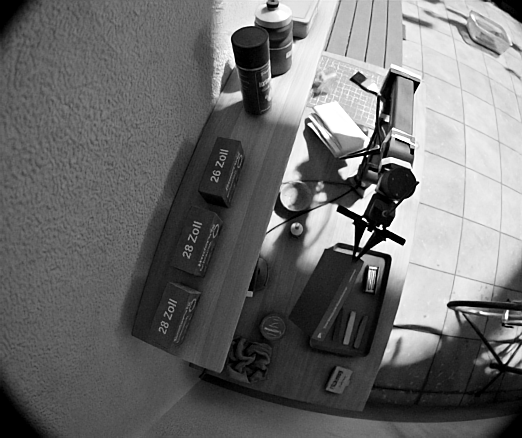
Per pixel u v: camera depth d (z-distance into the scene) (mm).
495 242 1646
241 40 387
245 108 557
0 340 163
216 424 805
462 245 1660
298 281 905
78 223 283
